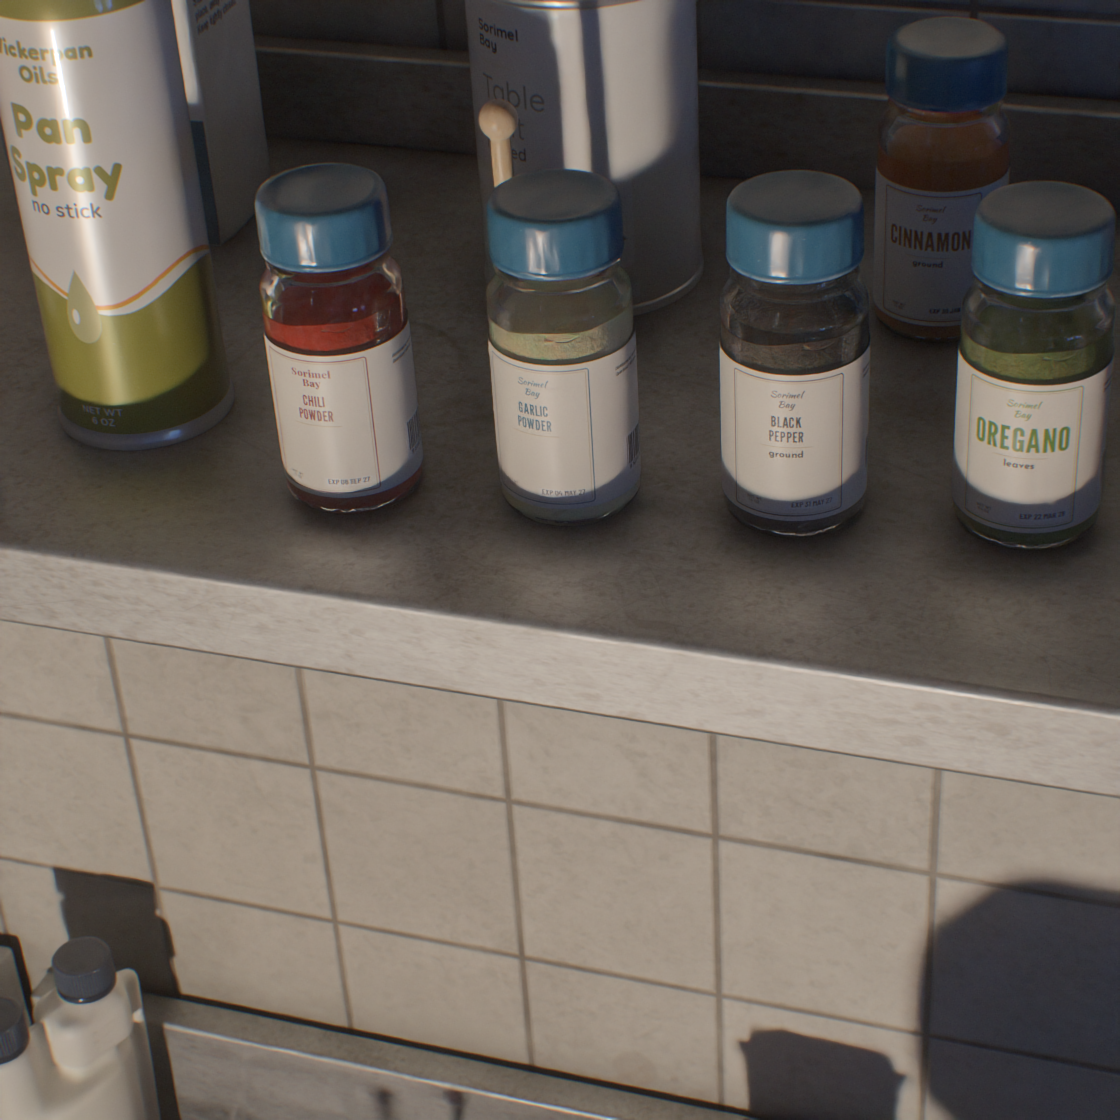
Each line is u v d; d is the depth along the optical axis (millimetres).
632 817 1163
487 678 704
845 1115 1234
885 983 1172
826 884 1147
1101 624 672
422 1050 1303
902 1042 1191
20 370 830
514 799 1182
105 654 1216
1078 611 677
